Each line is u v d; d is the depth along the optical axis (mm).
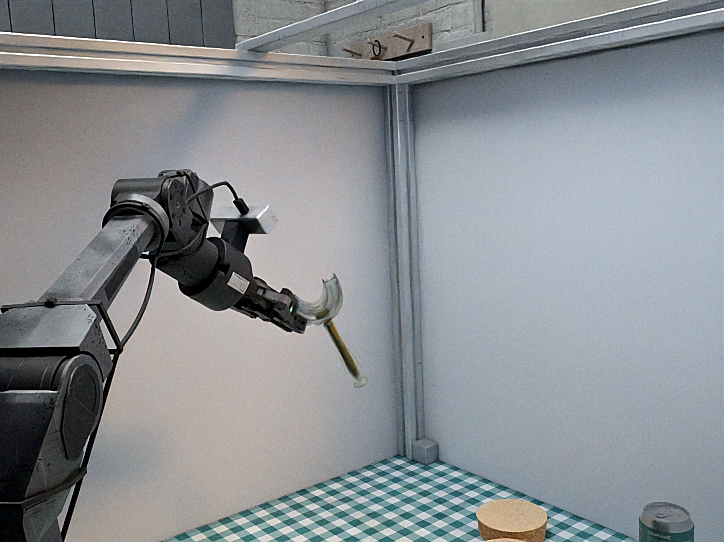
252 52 1121
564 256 1113
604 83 1022
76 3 2038
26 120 965
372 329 1373
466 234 1271
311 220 1265
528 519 1092
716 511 971
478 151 1225
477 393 1299
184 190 733
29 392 462
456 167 1270
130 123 1052
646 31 922
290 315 847
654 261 996
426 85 1303
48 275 1000
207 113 1126
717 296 933
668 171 964
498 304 1233
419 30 2217
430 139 1312
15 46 921
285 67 1170
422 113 1320
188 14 2242
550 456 1185
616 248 1040
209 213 805
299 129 1233
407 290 1367
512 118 1159
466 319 1298
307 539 1123
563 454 1163
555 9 1308
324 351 1307
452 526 1142
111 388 1069
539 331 1170
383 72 1297
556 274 1129
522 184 1159
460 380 1330
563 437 1159
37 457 448
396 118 1319
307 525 1168
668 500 1025
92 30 2071
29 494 447
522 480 1240
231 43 2339
